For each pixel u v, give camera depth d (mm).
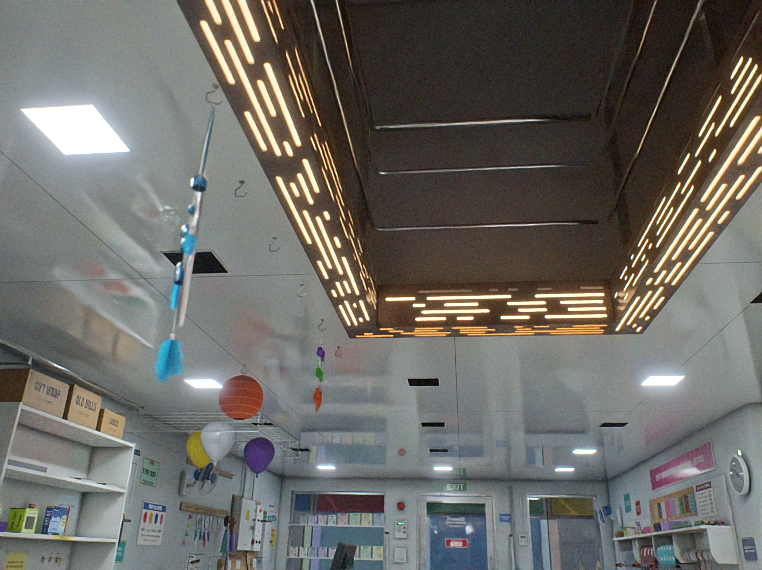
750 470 4109
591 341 3071
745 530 4202
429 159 3636
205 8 1251
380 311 2974
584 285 2908
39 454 3675
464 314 2920
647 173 3435
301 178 1812
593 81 3720
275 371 3707
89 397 3737
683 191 1936
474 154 3614
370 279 2759
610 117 3137
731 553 4306
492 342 3122
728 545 4327
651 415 4545
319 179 1807
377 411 4644
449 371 3618
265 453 5203
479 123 3416
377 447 6141
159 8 1259
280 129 1599
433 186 3560
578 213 3387
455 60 3904
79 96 1508
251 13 1260
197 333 3104
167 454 5302
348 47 2506
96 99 1517
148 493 4965
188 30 1310
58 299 2729
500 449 6074
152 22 1292
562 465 6959
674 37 3779
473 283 2976
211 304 2740
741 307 2625
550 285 2927
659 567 5510
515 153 3584
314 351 3329
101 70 1425
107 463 4156
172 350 1202
